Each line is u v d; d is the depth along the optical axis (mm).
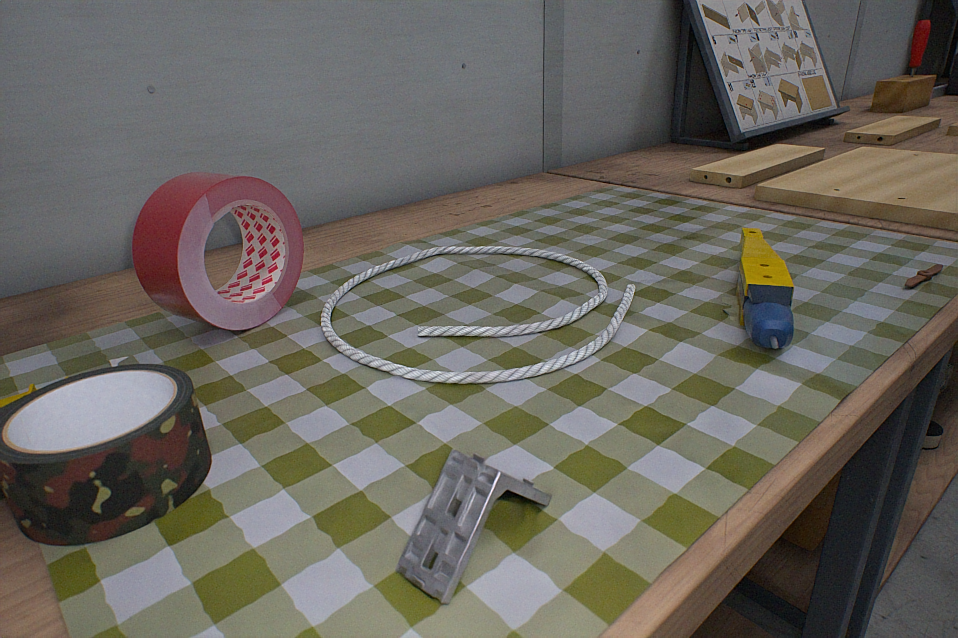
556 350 446
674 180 931
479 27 859
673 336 452
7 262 580
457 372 406
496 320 493
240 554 278
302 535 287
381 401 390
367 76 768
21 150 564
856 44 1712
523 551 274
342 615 247
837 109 1326
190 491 314
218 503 310
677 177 948
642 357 432
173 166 651
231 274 620
